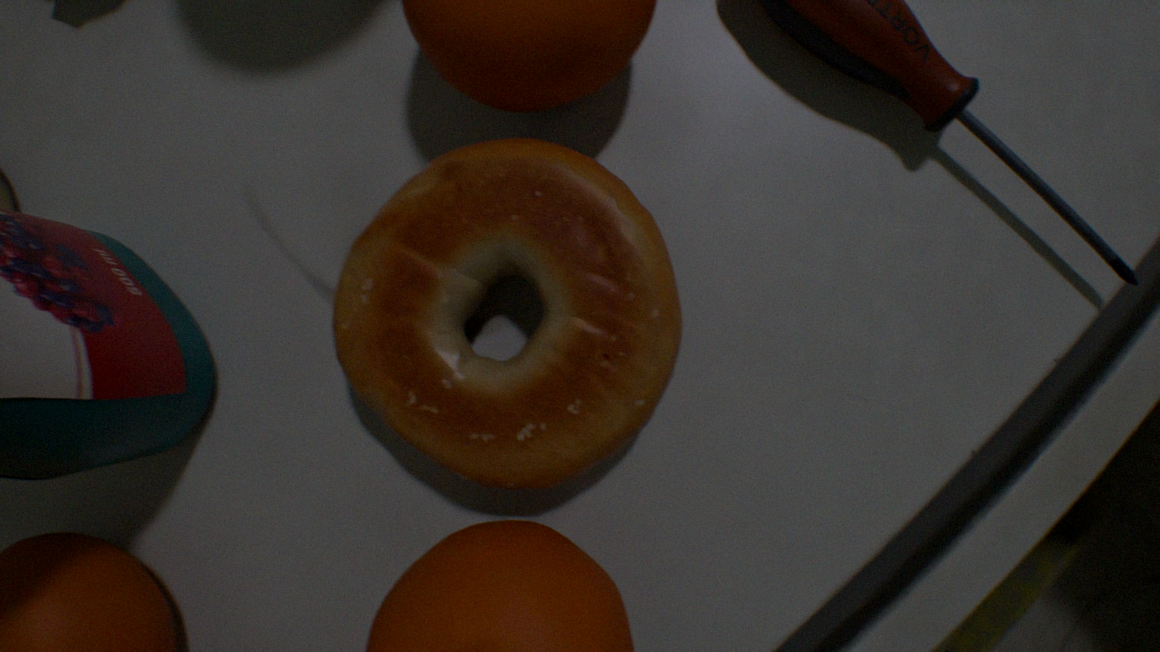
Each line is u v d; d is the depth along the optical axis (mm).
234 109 183
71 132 187
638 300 142
